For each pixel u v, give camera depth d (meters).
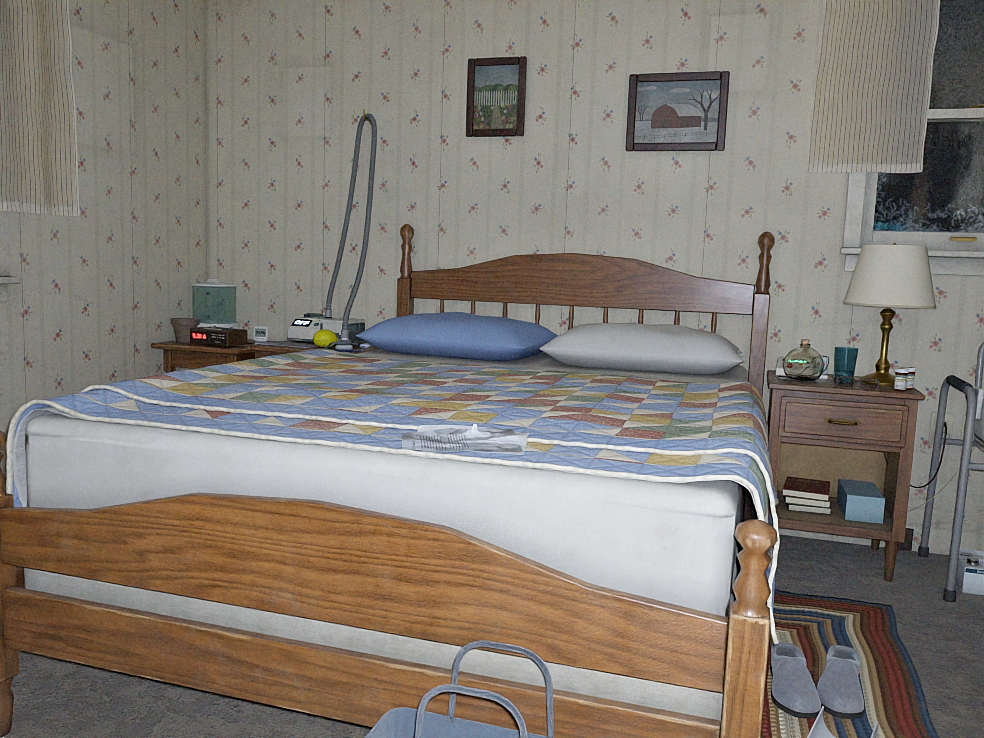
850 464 3.005
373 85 3.419
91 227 3.089
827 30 2.801
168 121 3.445
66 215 2.856
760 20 2.951
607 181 3.174
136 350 3.362
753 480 1.311
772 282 3.033
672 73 3.035
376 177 3.459
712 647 1.201
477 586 1.302
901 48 2.755
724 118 2.996
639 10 3.071
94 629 1.548
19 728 1.682
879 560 2.872
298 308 3.636
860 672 2.040
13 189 2.649
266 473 1.458
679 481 1.284
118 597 1.585
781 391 2.691
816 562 2.830
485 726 1.267
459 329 2.850
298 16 3.487
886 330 2.760
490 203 3.323
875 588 2.611
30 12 2.659
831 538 3.068
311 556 1.388
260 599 1.429
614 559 1.285
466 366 2.515
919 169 2.751
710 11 2.998
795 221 2.988
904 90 2.765
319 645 1.420
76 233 3.023
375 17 3.385
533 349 2.884
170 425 1.555
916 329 2.907
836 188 2.935
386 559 1.346
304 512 1.383
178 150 3.516
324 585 1.387
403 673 1.359
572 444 1.491
